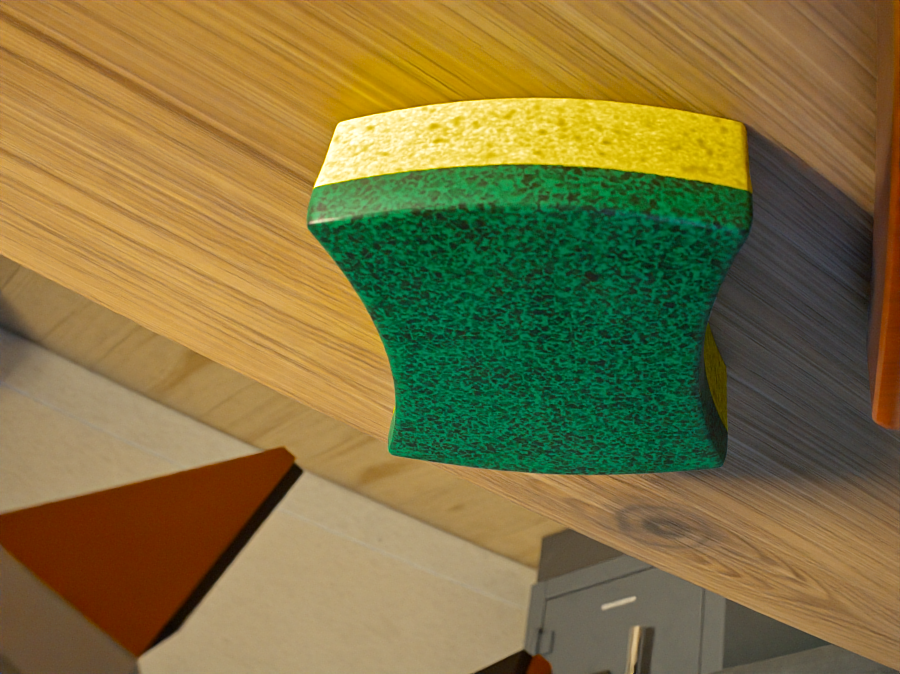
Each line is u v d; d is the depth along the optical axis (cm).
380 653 183.3
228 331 26.6
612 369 21.2
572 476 30.2
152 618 11.2
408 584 193.1
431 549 198.8
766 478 29.1
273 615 174.3
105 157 22.0
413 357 21.7
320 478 190.9
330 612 181.0
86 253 24.8
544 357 21.1
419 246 18.9
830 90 18.3
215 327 26.5
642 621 167.8
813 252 21.7
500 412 22.9
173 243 24.1
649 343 20.3
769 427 27.1
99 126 21.3
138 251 24.5
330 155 19.8
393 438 24.4
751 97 18.7
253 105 20.4
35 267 25.5
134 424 173.4
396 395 22.9
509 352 21.1
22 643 9.6
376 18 18.4
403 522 197.6
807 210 20.8
